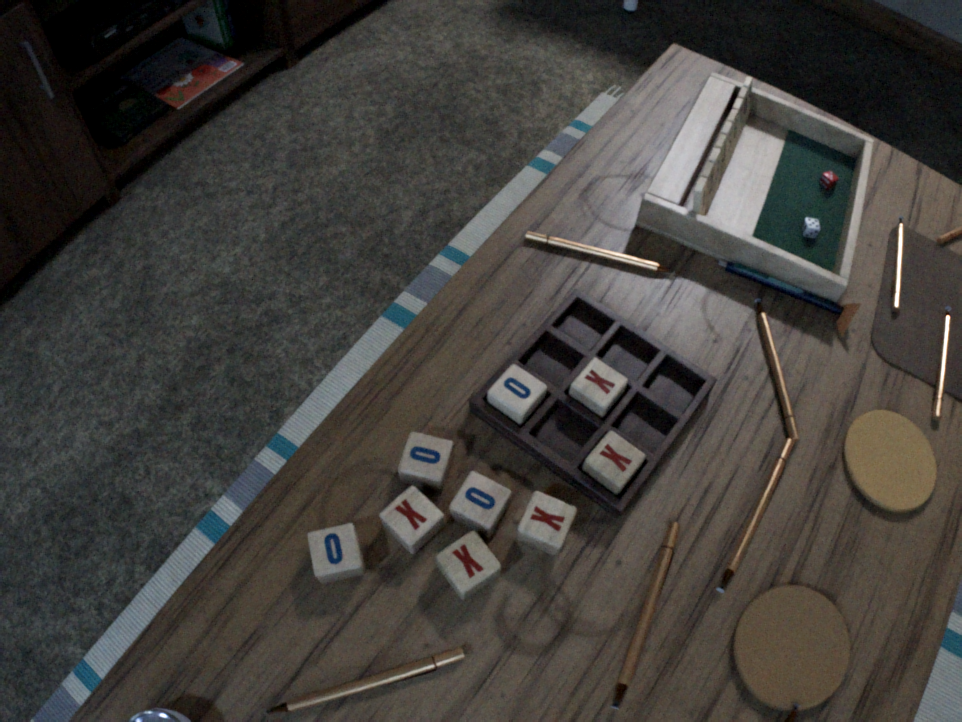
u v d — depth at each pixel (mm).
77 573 911
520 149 1388
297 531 518
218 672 458
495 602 491
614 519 525
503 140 1403
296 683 456
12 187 1055
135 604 888
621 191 715
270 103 1483
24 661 832
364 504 531
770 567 502
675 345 611
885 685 445
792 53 1641
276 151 1390
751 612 476
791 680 447
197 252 1241
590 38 1628
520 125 1431
